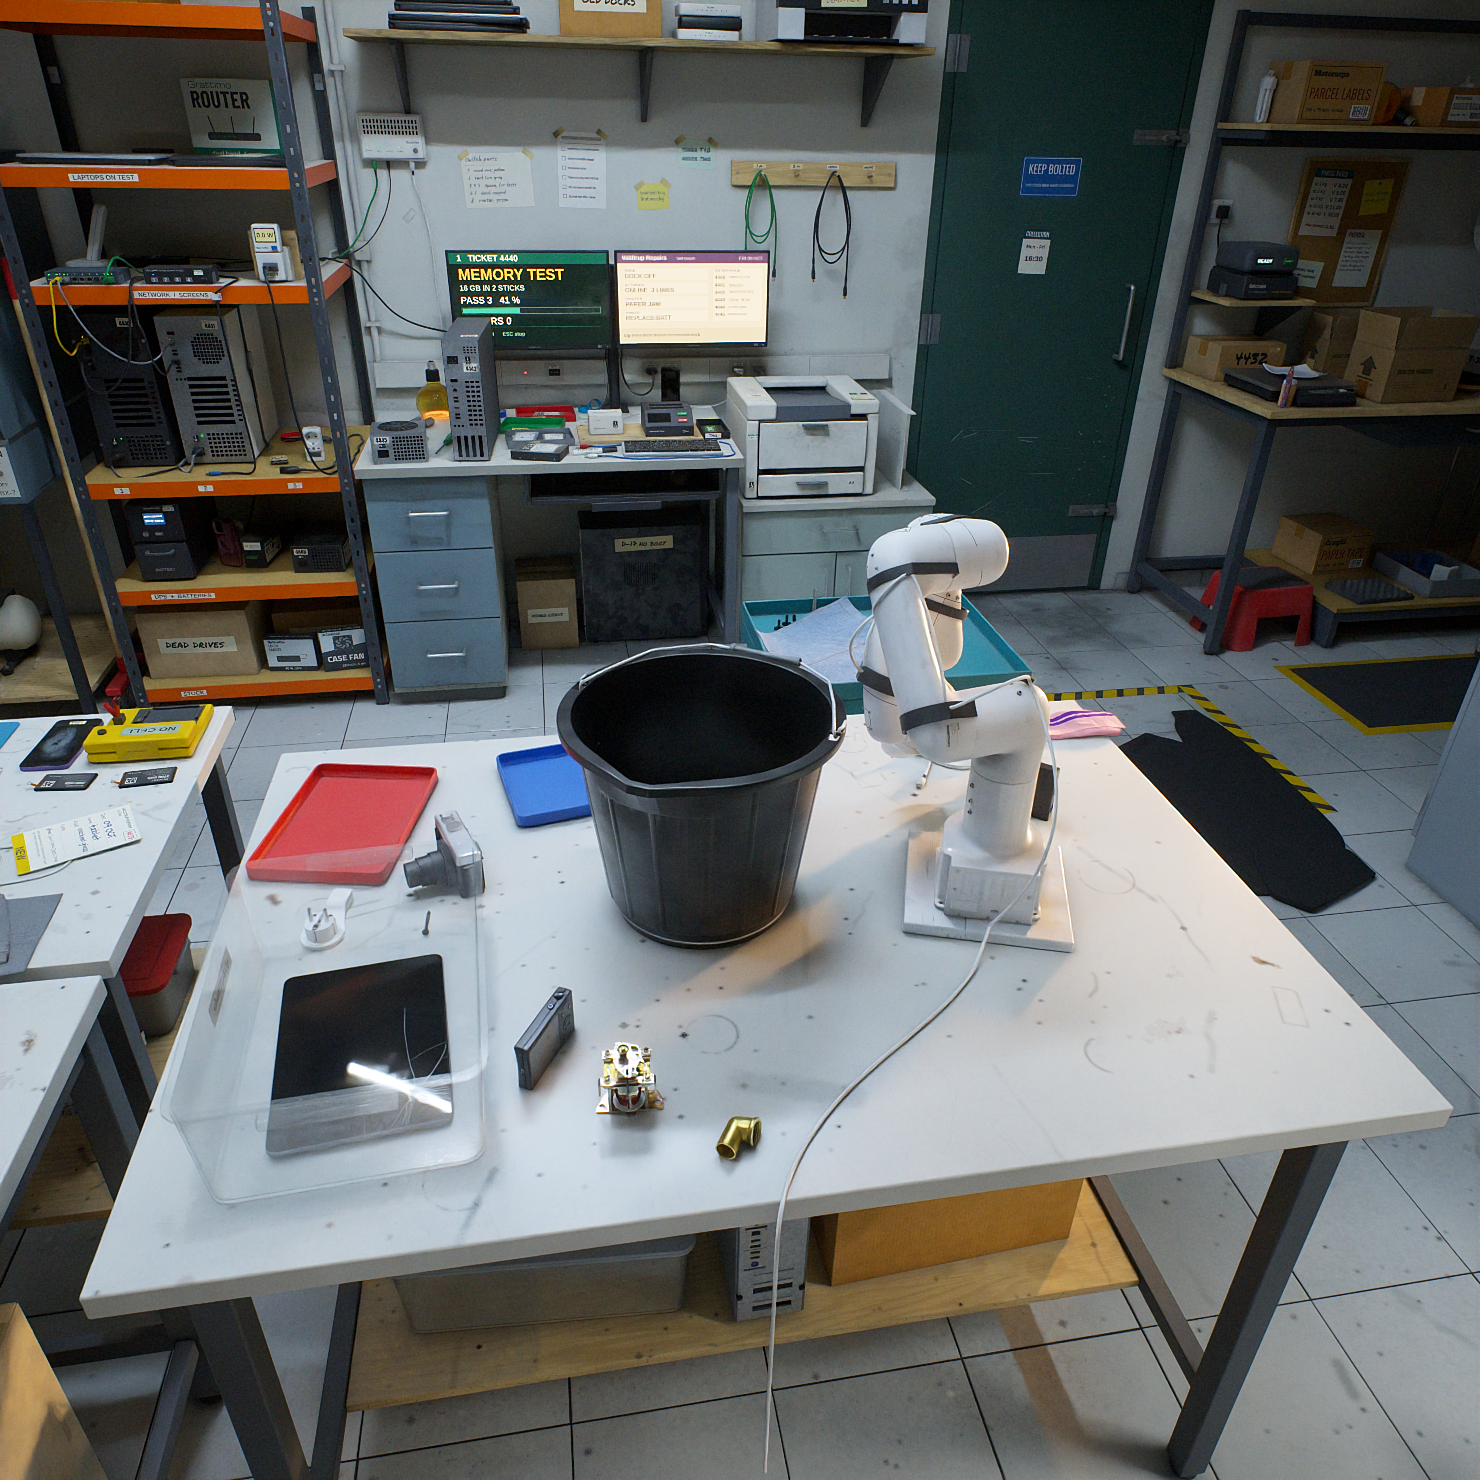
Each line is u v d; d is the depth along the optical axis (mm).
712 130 3404
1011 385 3973
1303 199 3815
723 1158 1040
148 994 1744
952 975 1268
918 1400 1630
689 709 1415
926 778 1644
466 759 1666
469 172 3347
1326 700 3634
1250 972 1282
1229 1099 1114
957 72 3440
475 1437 1574
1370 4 3550
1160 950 1313
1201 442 4218
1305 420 3537
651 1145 1051
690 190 3477
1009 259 3751
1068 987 1254
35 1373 1319
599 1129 1067
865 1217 1524
